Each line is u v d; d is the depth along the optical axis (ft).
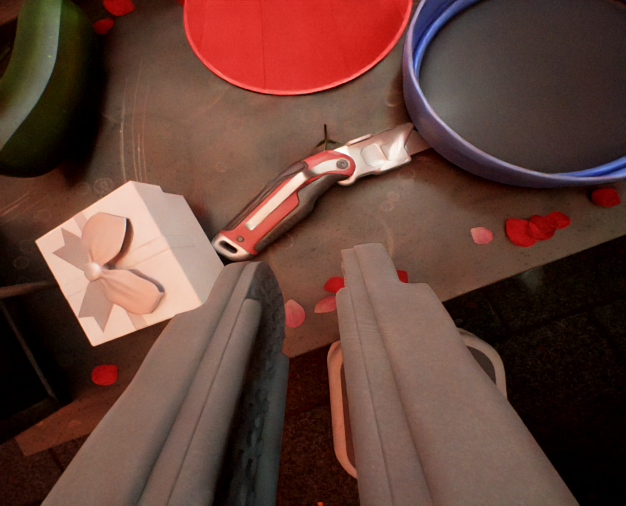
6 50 0.732
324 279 0.655
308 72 0.621
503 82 0.599
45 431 0.713
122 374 0.696
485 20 0.613
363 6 0.553
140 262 0.509
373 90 0.650
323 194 0.658
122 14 0.706
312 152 0.661
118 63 0.709
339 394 2.310
